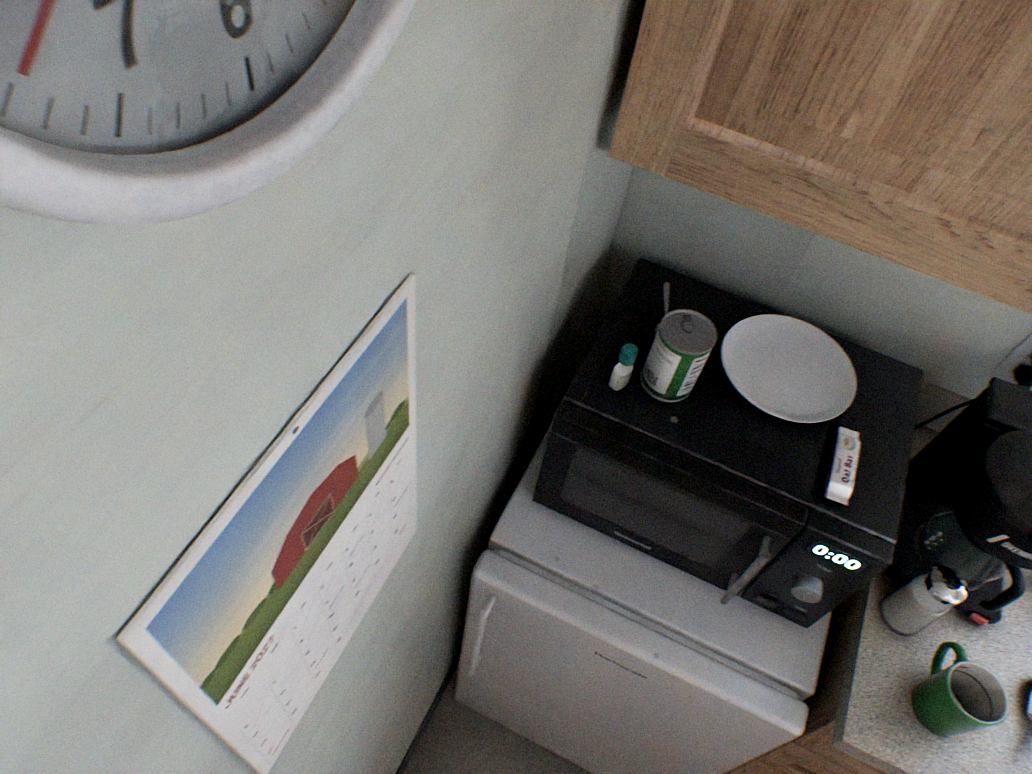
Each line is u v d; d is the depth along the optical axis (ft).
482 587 3.872
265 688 1.869
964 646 3.591
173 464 1.111
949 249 2.518
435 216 1.680
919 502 3.914
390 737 4.413
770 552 3.370
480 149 1.768
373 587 2.473
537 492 3.904
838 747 3.350
